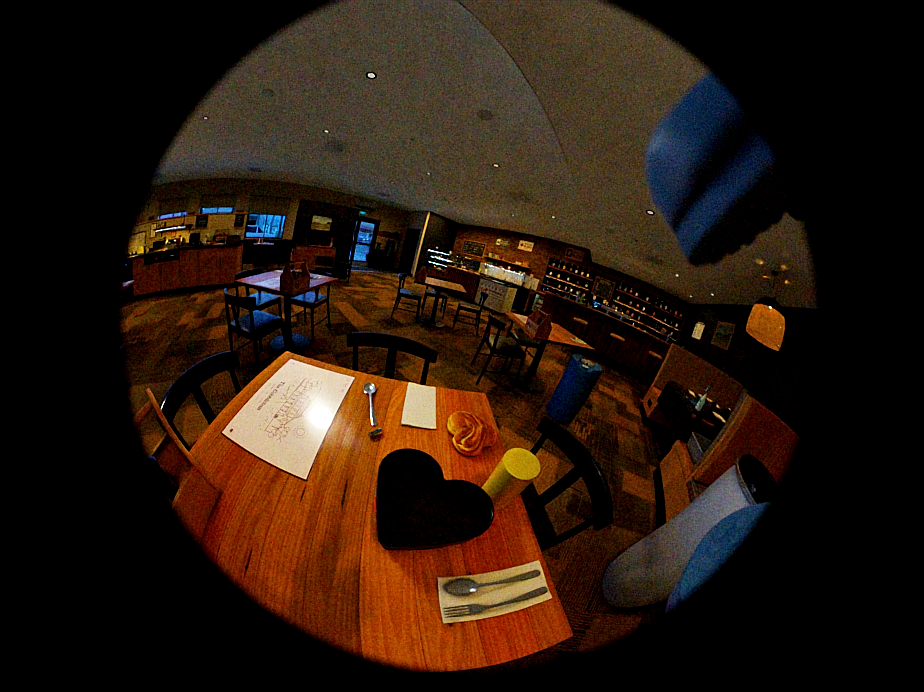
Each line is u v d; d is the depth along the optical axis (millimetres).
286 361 536
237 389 420
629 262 3964
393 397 603
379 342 998
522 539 248
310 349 1720
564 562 466
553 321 4866
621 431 1705
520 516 307
